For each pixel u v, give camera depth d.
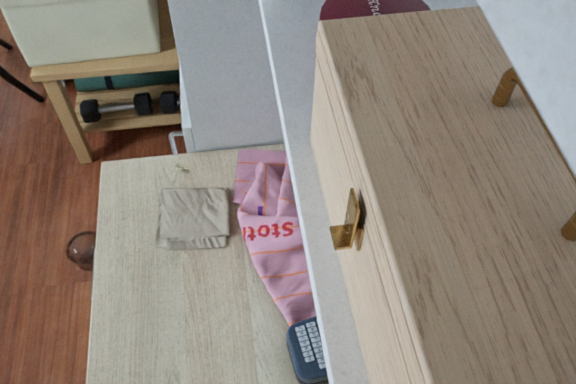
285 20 0.613
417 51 0.381
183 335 0.893
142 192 1.060
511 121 0.343
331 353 0.393
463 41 0.388
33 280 1.780
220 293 0.937
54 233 1.884
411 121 0.343
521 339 0.261
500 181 0.316
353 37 0.389
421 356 0.257
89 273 1.796
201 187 1.068
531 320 0.266
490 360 0.255
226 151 1.121
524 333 0.262
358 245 0.350
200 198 1.046
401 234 0.294
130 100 2.077
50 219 1.917
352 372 0.385
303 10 0.624
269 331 0.898
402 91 0.358
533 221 0.300
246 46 0.926
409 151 0.328
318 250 0.442
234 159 1.109
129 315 0.913
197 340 0.889
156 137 2.142
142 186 1.068
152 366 0.864
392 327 0.299
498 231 0.296
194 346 0.883
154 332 0.896
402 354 0.287
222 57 0.938
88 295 1.750
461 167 0.321
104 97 2.085
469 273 0.281
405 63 0.374
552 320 0.266
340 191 0.394
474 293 0.274
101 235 1.003
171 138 1.145
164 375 0.856
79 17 1.587
